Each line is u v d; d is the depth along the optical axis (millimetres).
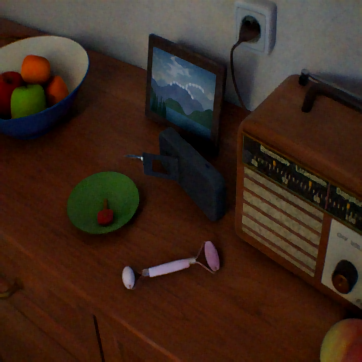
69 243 791
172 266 731
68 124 1006
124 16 1126
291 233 680
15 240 800
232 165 897
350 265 620
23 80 993
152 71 959
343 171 581
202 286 723
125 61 1188
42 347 980
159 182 877
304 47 894
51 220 827
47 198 863
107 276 743
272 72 960
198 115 912
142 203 844
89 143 961
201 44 1033
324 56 877
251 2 887
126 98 1057
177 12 1032
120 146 949
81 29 1231
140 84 1091
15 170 918
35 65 965
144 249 776
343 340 565
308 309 684
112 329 747
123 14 1125
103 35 1193
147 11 1079
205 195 794
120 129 985
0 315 1077
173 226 805
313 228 648
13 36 1242
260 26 884
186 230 798
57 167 918
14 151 957
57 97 988
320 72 896
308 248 669
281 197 664
